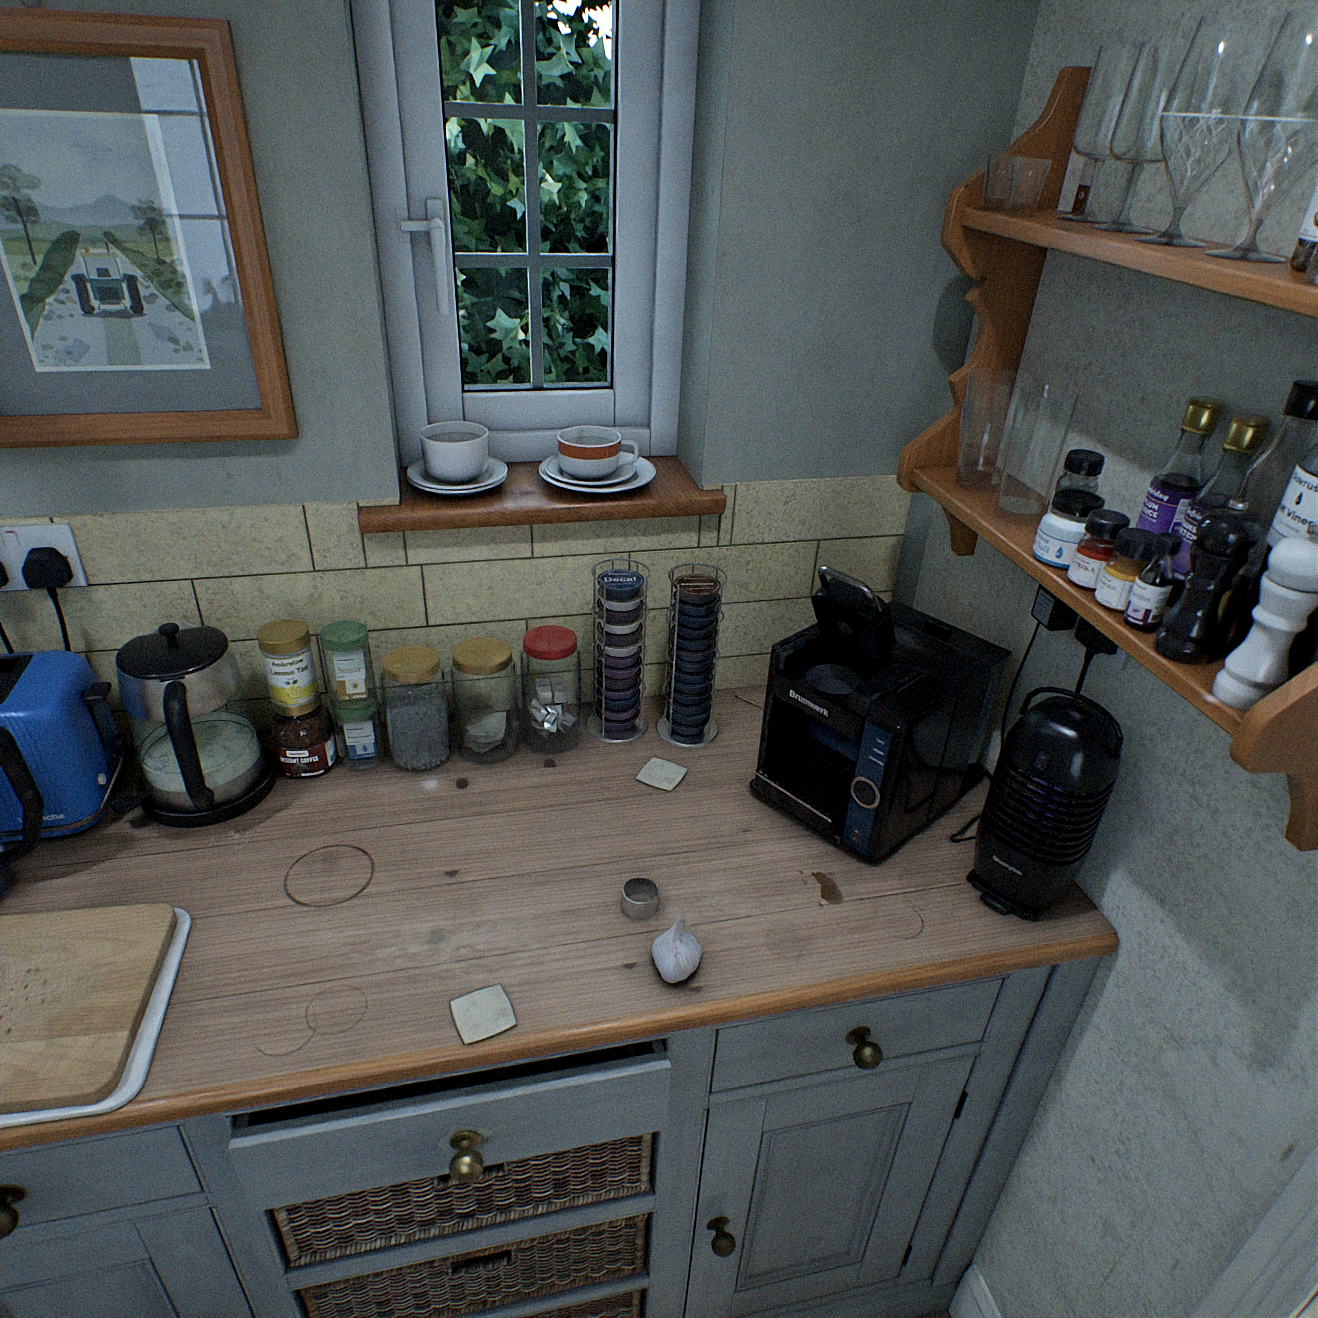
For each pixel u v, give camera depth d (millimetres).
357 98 1062
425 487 1256
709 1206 1264
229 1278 1095
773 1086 1144
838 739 1303
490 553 1316
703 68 1167
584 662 1448
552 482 1290
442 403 1357
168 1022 957
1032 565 1015
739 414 1299
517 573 1342
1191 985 1010
